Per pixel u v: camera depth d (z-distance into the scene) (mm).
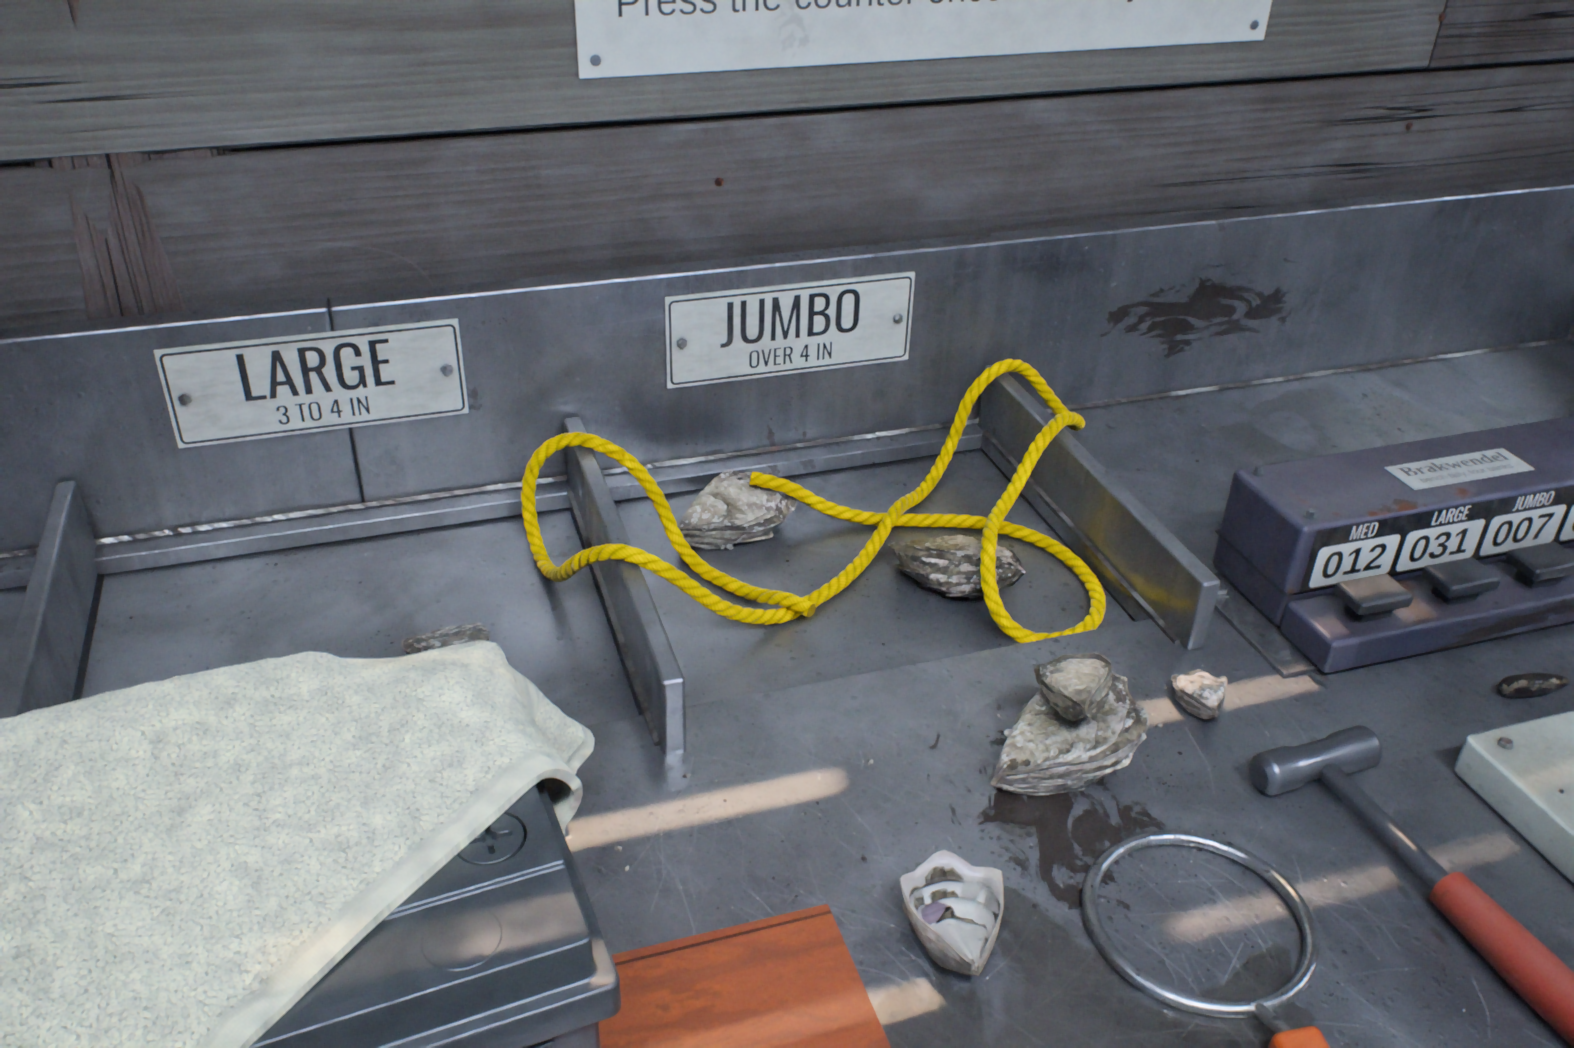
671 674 739
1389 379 1201
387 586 924
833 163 1008
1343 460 900
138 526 937
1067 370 1117
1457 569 853
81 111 834
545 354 963
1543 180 1189
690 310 977
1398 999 631
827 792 740
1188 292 1112
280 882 424
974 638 888
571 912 424
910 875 660
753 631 889
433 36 874
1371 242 1144
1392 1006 628
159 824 444
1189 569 839
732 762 759
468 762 472
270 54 849
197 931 407
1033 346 1093
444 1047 404
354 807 453
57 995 387
